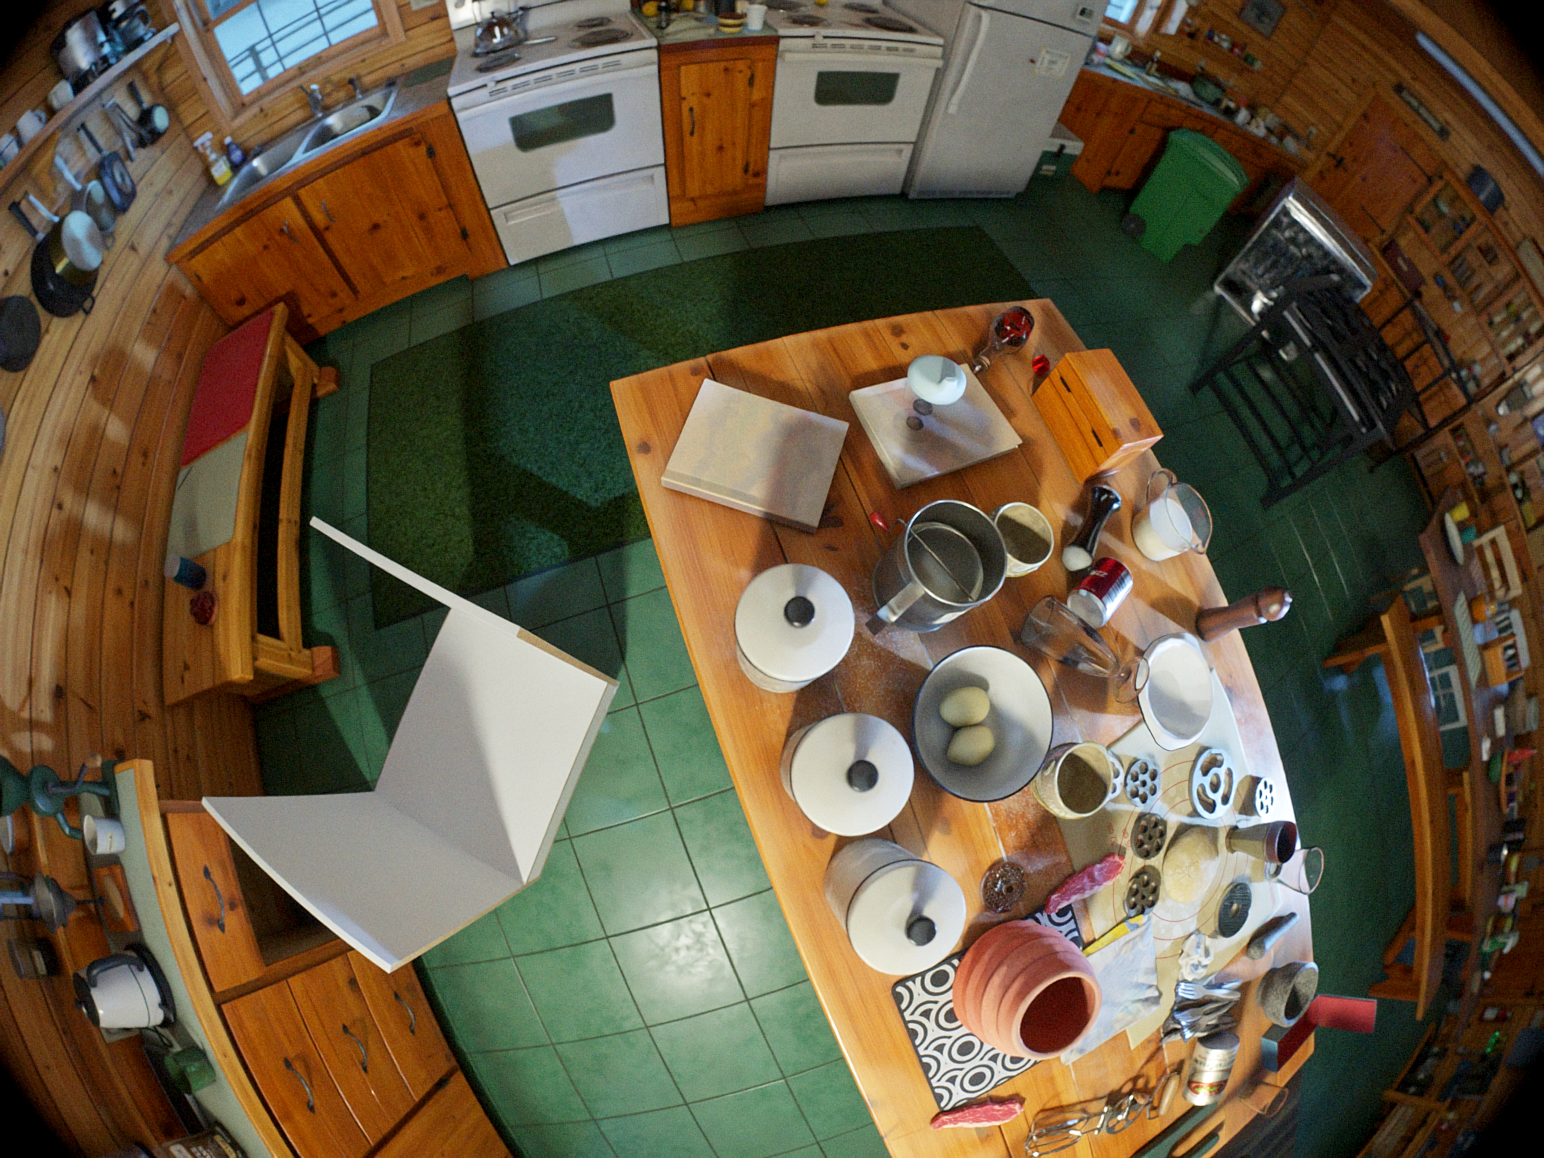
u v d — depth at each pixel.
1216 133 2.096
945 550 0.654
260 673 1.153
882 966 0.398
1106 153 2.388
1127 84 1.769
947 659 0.584
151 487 0.996
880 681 0.648
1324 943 1.204
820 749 0.461
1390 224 1.788
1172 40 1.838
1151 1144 0.384
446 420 1.735
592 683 1.271
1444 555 1.054
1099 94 2.160
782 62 1.502
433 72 1.297
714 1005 1.197
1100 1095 0.446
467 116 1.252
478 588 1.544
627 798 1.386
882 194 2.352
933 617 0.599
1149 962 0.520
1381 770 1.493
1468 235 1.007
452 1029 1.072
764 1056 1.146
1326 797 1.453
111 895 0.352
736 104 1.623
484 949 1.188
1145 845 0.577
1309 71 1.653
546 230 1.908
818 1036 1.177
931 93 1.784
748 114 1.698
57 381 0.534
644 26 1.341
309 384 1.603
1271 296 1.435
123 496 0.859
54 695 0.481
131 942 0.342
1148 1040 0.477
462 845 1.104
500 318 1.909
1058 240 2.383
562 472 1.693
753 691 0.634
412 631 1.485
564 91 1.355
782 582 0.509
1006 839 0.589
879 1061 0.482
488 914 1.228
